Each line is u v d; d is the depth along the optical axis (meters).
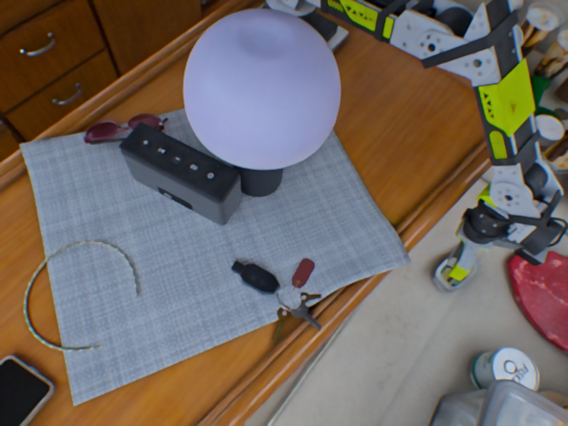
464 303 0.834
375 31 0.558
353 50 0.773
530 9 1.154
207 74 0.386
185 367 0.506
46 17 1.191
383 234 0.589
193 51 0.412
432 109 0.724
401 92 0.736
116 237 0.570
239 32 0.389
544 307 0.823
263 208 0.609
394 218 0.622
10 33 1.144
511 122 0.507
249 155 0.417
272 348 0.524
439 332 0.807
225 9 0.773
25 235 0.563
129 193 0.602
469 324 0.813
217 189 0.511
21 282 0.535
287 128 0.393
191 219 0.591
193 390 0.495
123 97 0.673
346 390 0.745
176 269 0.557
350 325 0.802
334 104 0.421
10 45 1.157
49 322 0.516
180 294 0.543
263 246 0.582
